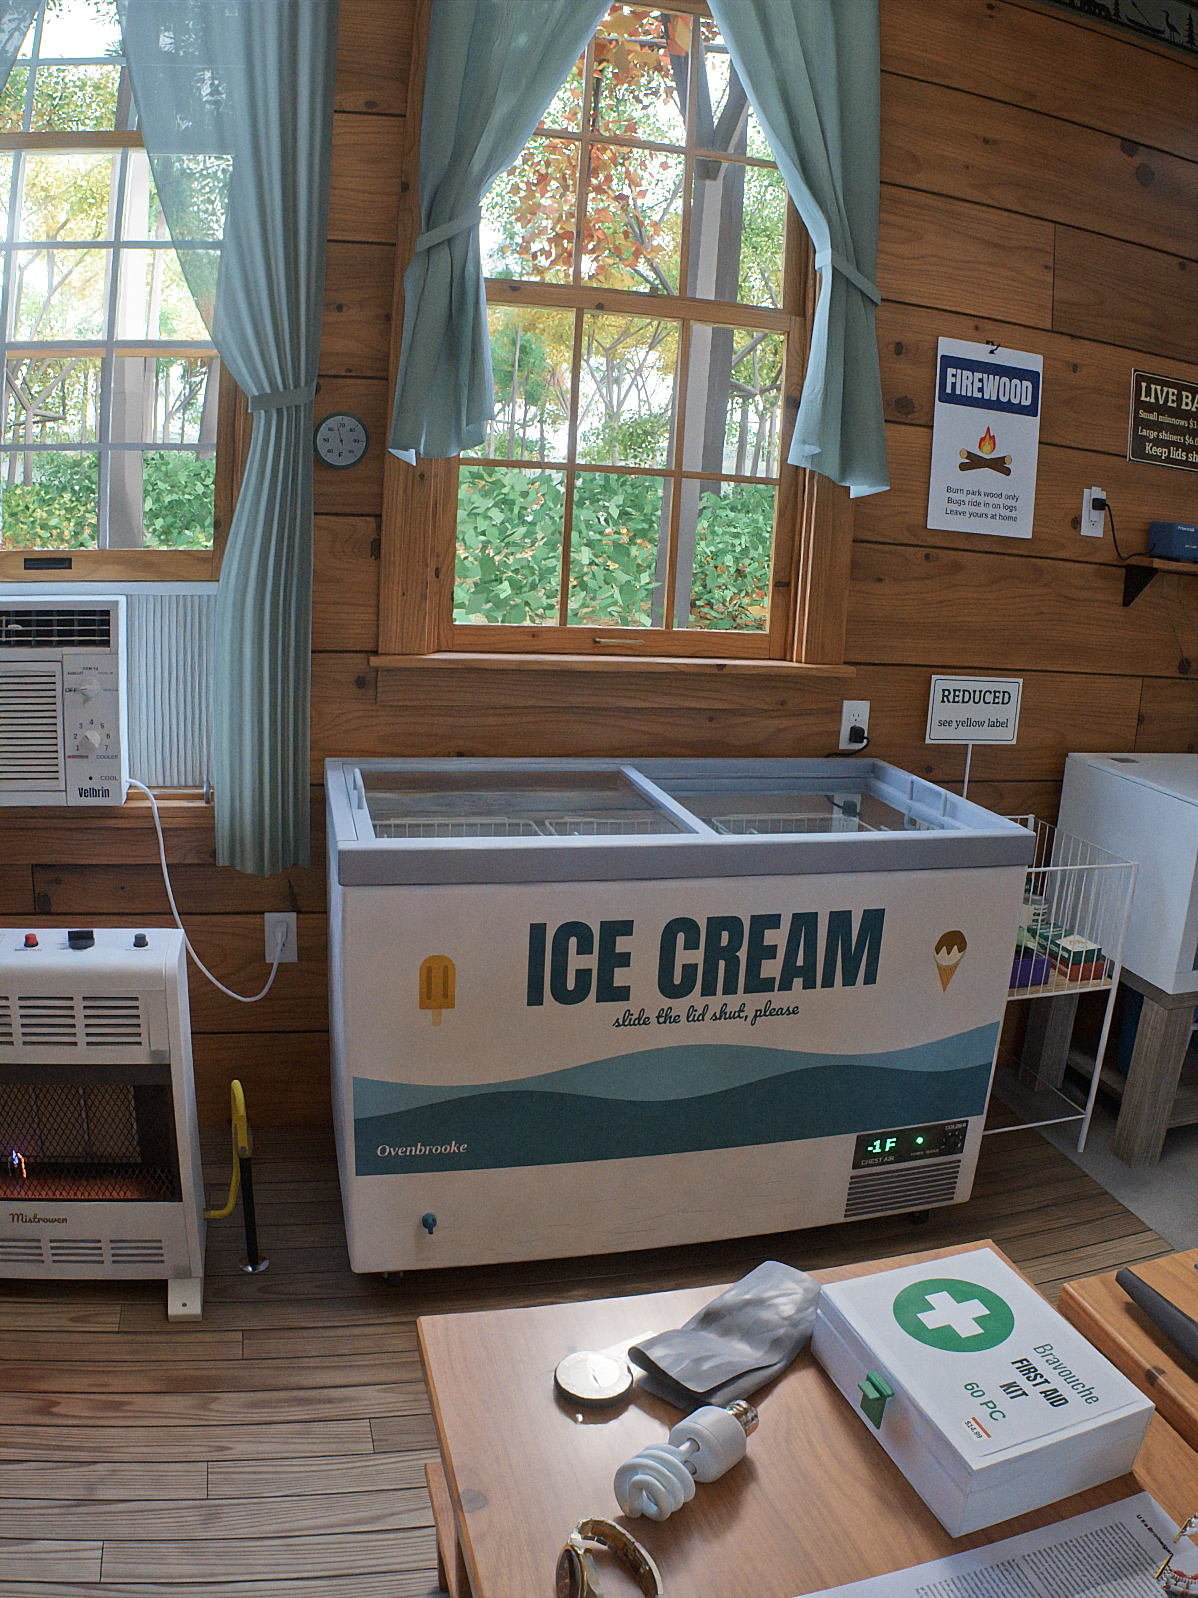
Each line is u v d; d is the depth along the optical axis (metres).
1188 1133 2.727
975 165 2.552
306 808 2.387
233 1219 2.242
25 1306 1.870
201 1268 1.968
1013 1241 2.296
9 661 2.200
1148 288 2.739
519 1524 0.643
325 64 2.077
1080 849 2.812
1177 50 2.614
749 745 2.722
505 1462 0.697
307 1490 1.552
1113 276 2.706
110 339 2.209
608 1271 2.182
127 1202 1.915
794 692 2.705
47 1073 1.844
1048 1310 0.774
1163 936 2.501
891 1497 0.671
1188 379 2.825
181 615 2.374
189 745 2.436
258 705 2.327
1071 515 2.814
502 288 2.396
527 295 2.412
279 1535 1.455
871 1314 0.775
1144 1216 2.363
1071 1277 2.161
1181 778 2.630
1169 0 2.577
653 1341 0.795
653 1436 0.729
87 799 2.240
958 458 2.689
